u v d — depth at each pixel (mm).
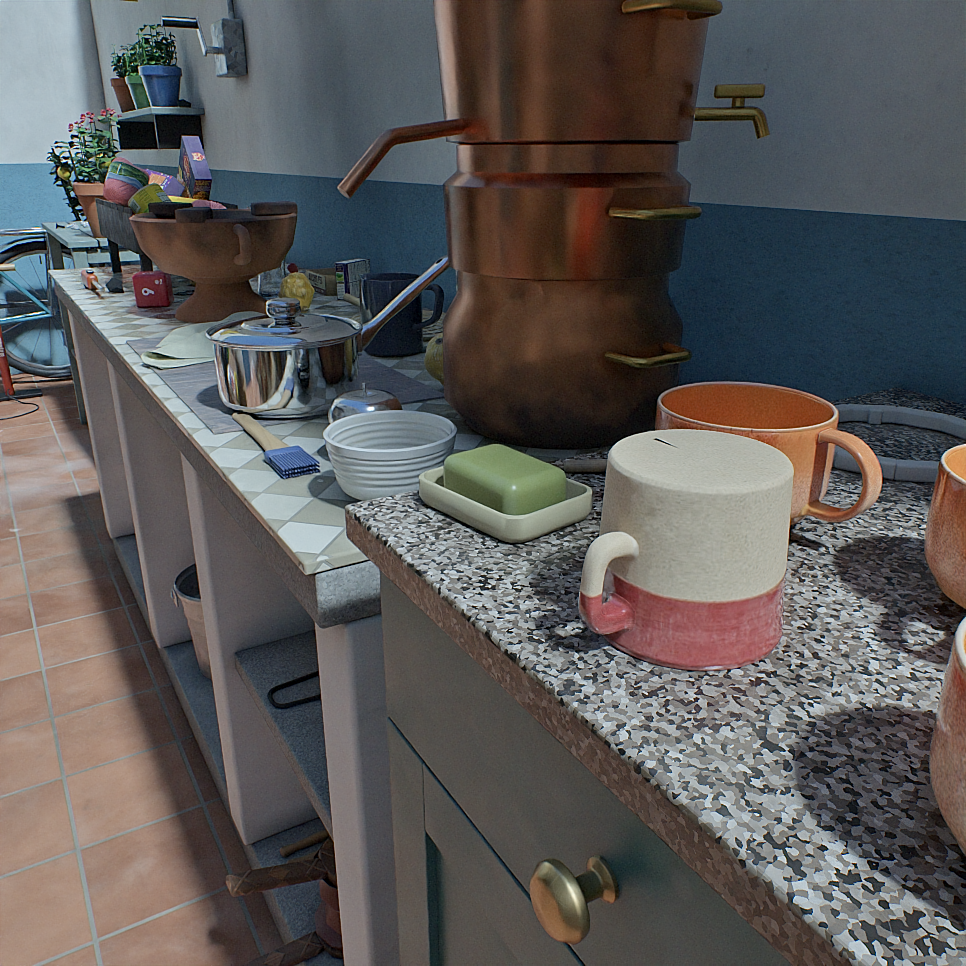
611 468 369
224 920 1256
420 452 666
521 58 706
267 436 854
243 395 917
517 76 713
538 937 442
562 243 753
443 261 1015
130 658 1904
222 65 2232
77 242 2597
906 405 736
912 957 234
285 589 1192
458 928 564
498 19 702
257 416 934
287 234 1465
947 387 755
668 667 365
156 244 1391
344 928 837
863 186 789
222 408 971
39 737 1649
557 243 754
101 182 2638
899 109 746
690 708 339
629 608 368
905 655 373
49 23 3956
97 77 4118
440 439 739
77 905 1282
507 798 443
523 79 712
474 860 498
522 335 790
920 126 733
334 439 720
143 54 2667
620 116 721
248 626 1180
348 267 1655
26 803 1482
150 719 1700
